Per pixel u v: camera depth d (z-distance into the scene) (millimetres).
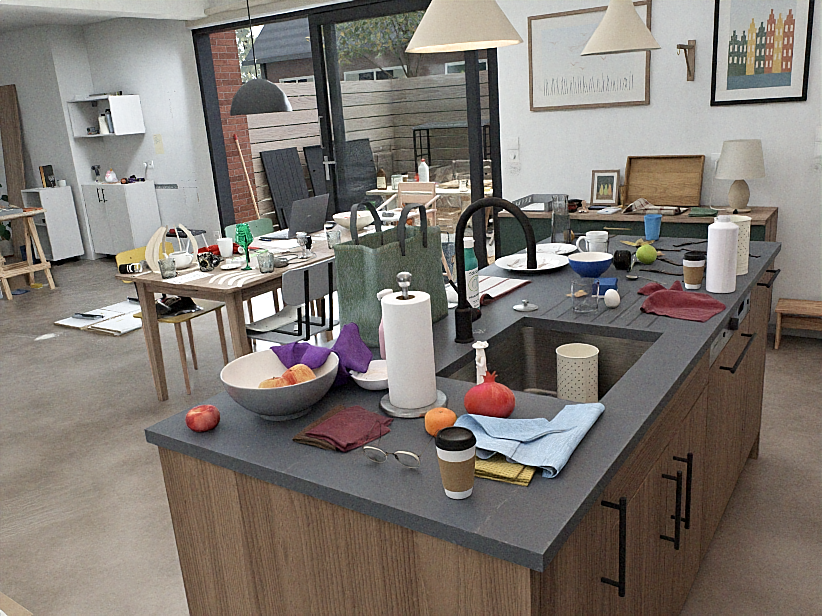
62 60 7861
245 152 7294
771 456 2970
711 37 4130
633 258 2638
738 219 2354
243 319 3506
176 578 2474
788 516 2561
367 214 4739
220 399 1621
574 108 4672
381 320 1776
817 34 3841
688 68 4181
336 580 1286
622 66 4438
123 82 7864
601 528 1284
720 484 2280
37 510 2982
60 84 7869
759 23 3966
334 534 1254
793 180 4092
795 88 3954
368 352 1699
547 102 4772
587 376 1842
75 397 4189
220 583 1511
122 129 7632
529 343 2064
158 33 7338
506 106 4958
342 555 1258
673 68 4289
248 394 1409
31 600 2416
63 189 8109
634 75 4413
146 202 7964
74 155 8083
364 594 1253
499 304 2189
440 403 1482
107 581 2486
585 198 4817
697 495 1989
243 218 7361
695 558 2057
